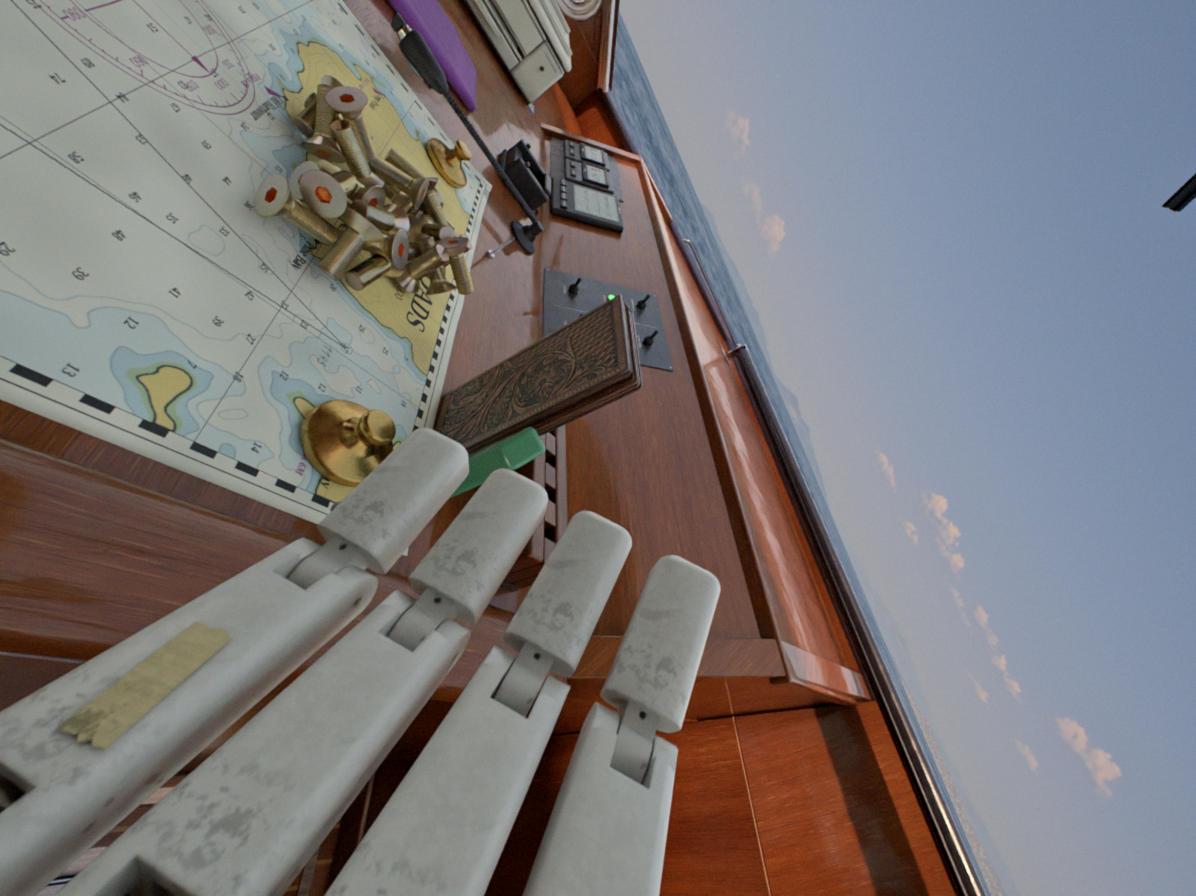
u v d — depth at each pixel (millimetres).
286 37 405
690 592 86
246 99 337
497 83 915
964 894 477
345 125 352
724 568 500
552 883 51
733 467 624
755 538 552
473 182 638
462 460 95
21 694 293
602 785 62
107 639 164
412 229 441
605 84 1496
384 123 494
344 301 351
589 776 62
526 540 92
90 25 260
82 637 159
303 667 215
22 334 190
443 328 450
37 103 224
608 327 325
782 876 579
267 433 263
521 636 75
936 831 509
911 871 541
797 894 565
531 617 77
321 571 76
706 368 790
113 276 226
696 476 571
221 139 308
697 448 602
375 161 395
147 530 179
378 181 391
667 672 76
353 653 64
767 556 561
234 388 256
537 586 82
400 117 529
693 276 1234
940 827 512
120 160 248
